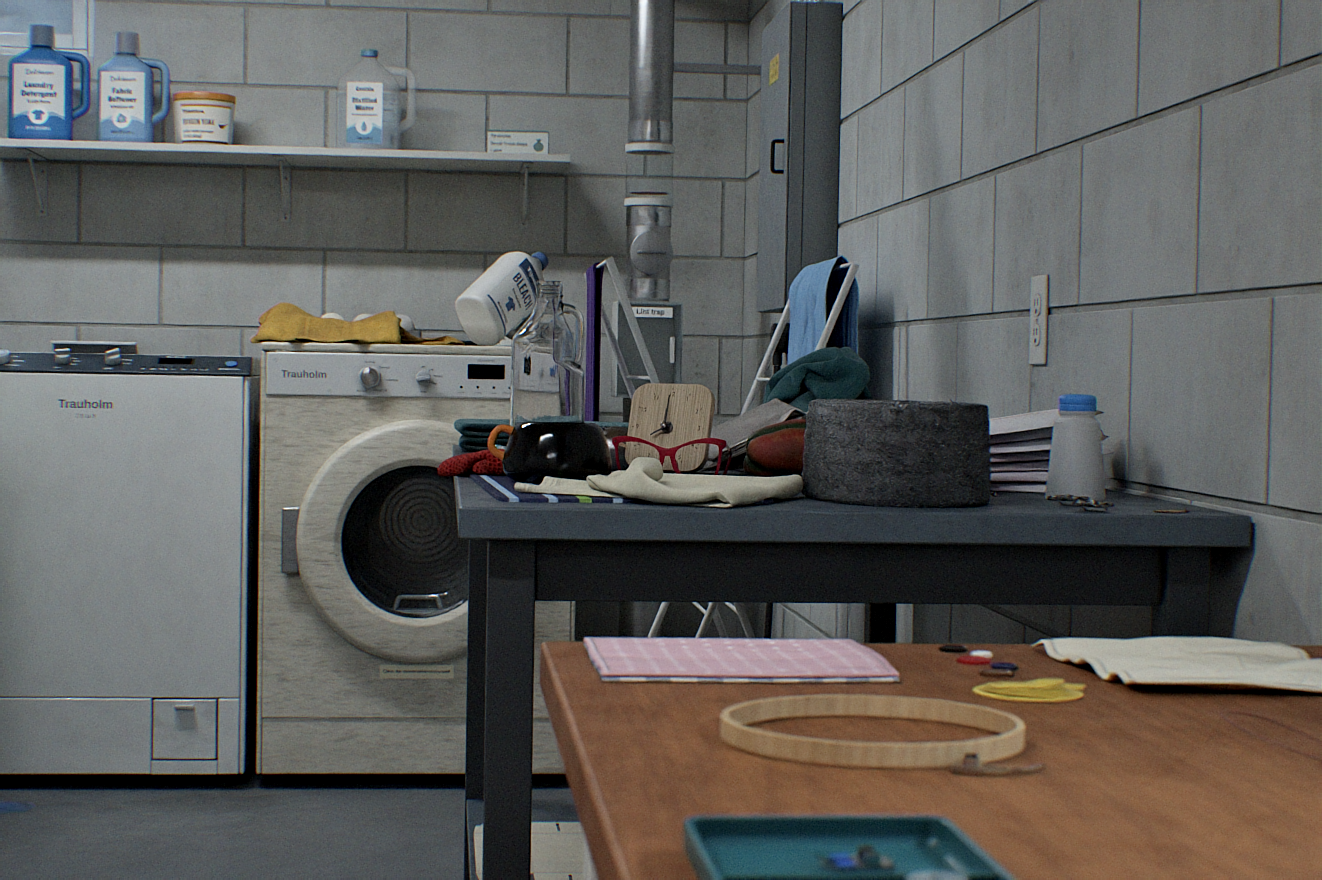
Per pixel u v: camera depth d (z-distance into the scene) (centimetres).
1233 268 207.2
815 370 323.2
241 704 458.4
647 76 482.9
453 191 540.0
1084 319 255.2
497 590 196.1
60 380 451.9
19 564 452.4
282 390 456.1
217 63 533.2
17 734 453.6
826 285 365.5
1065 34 264.9
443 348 459.6
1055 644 135.6
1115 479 243.7
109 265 532.3
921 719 109.8
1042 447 230.7
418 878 383.0
